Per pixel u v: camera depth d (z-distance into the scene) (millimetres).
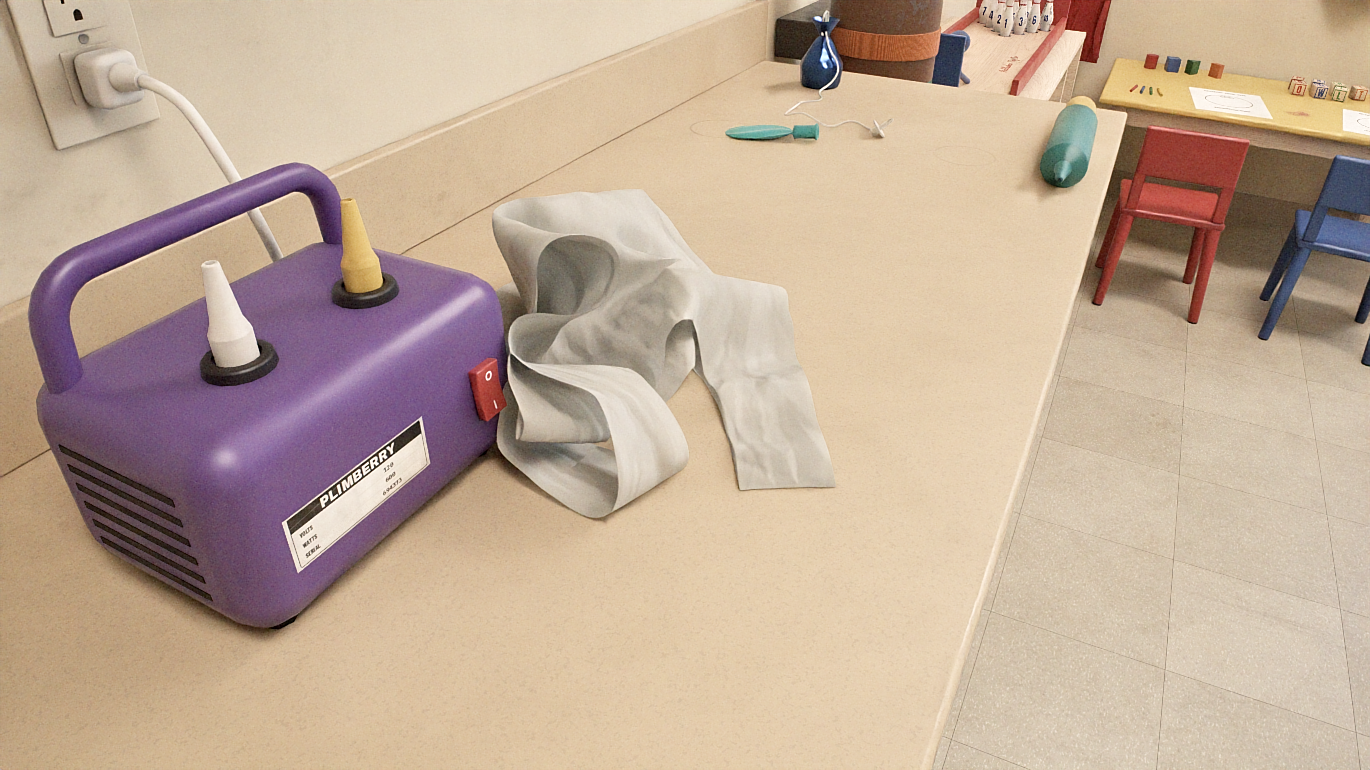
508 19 839
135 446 362
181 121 572
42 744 361
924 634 421
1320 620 1606
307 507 389
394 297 455
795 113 1095
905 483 516
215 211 430
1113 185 3416
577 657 408
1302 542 1784
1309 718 1425
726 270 748
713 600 439
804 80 1238
